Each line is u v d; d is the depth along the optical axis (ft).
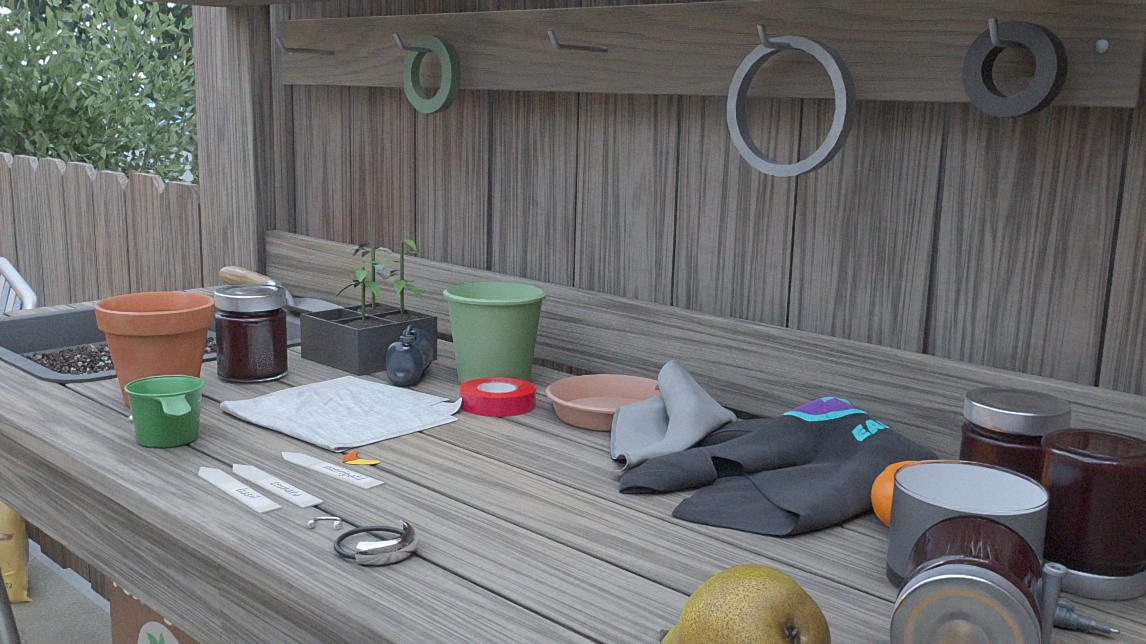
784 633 1.718
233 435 3.233
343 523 2.607
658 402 3.365
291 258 5.346
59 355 4.584
